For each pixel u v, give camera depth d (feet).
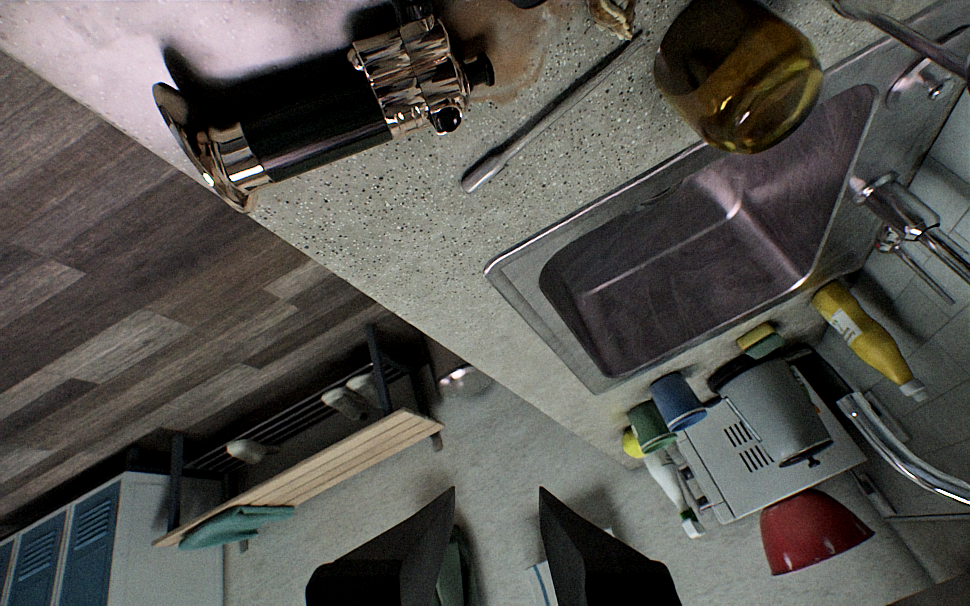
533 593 5.020
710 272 2.726
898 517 4.109
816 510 3.879
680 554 4.958
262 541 6.814
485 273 1.432
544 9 0.868
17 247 3.847
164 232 4.214
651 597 0.468
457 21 0.828
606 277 2.843
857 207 2.012
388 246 1.204
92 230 3.961
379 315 6.310
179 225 4.212
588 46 0.960
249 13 0.712
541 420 6.120
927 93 1.477
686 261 2.798
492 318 1.669
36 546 6.272
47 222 3.775
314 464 5.798
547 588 4.996
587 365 2.336
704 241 2.808
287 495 6.280
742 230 2.734
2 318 4.311
